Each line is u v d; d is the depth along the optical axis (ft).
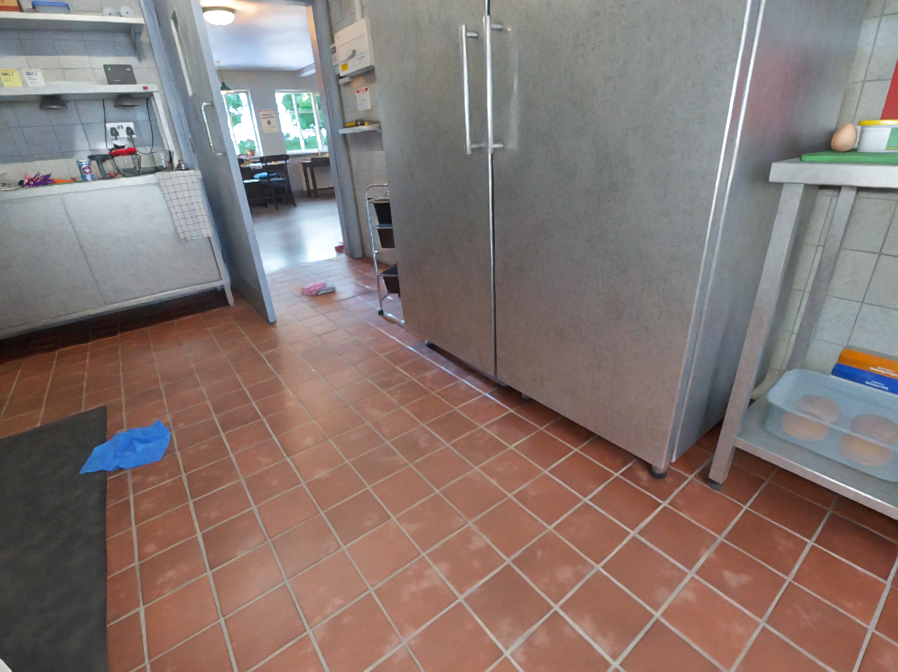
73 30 8.025
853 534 3.514
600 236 3.616
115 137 8.793
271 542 3.835
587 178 3.546
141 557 3.744
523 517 3.927
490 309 5.123
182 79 8.557
